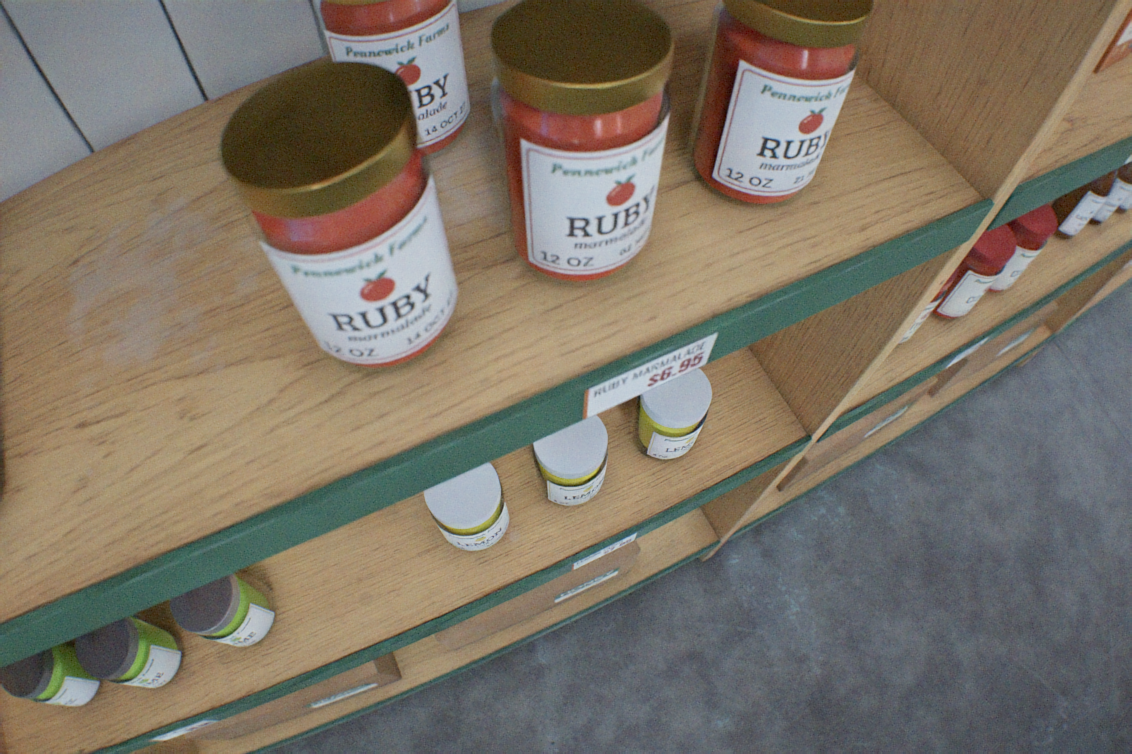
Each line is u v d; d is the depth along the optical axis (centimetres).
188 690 53.6
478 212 33.5
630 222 27.5
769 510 107.3
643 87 21.5
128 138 37.8
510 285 31.2
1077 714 100.0
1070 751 96.6
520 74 21.1
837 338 55.3
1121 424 130.8
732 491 92.0
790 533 121.3
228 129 20.0
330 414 28.0
